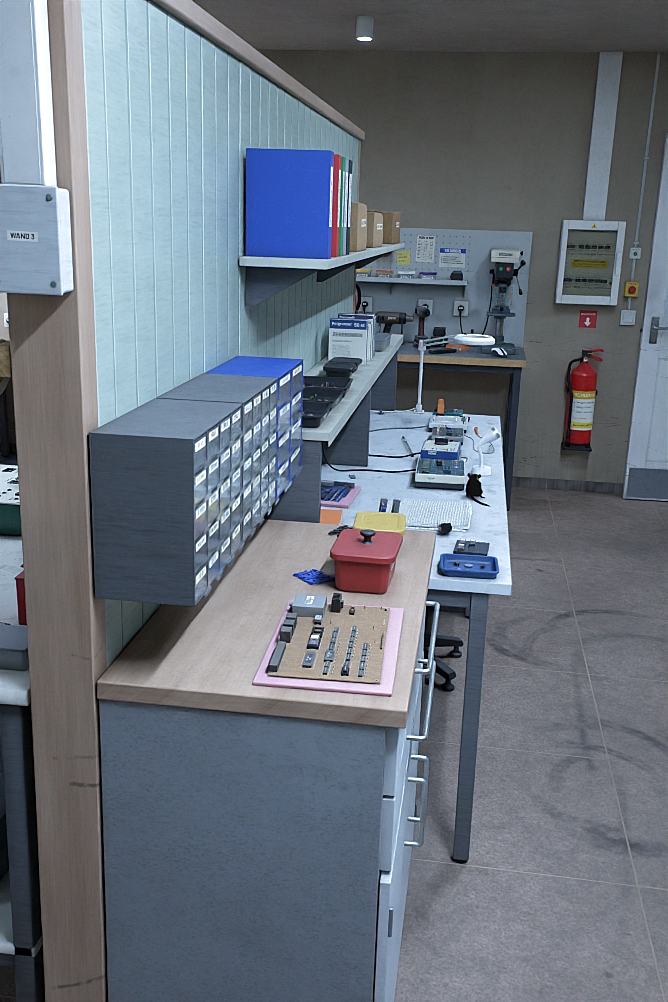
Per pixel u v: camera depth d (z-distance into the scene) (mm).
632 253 5659
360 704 1439
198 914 1576
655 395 5759
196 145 1820
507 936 2267
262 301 2454
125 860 1568
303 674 1505
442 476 3061
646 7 4322
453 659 3680
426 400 6083
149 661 1555
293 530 2230
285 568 1986
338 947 1556
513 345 5723
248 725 1474
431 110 5638
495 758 3010
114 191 1437
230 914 1568
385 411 4288
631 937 2280
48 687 1498
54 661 1485
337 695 1464
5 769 1569
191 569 1420
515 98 5561
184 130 1744
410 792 2083
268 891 1546
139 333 1582
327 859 1516
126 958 1619
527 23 4719
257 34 5223
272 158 2147
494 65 5531
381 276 5782
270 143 2425
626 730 3208
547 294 5816
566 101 5529
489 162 5668
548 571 4655
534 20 4647
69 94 1263
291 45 5516
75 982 1640
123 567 1434
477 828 2661
